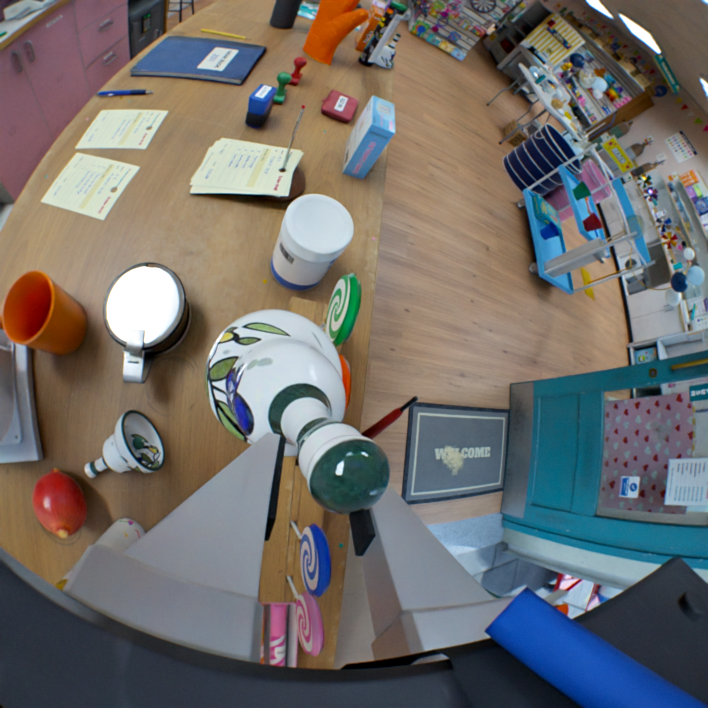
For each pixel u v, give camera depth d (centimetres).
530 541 140.0
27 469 19.8
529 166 220.8
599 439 114.9
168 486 28.3
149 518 26.3
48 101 57.5
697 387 72.7
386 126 37.1
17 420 19.3
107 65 82.6
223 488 5.3
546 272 194.6
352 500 5.2
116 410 27.4
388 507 6.7
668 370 87.1
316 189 44.1
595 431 118.2
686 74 132.4
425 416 150.6
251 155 38.7
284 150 40.1
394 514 6.4
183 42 36.8
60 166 26.4
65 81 60.1
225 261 36.3
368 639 46.5
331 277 42.1
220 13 44.2
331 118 48.9
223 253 36.4
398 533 5.8
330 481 5.2
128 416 25.7
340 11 38.7
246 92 42.5
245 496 5.3
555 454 138.2
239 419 9.9
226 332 12.9
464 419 160.7
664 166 269.8
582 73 176.5
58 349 22.6
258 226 39.1
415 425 147.2
